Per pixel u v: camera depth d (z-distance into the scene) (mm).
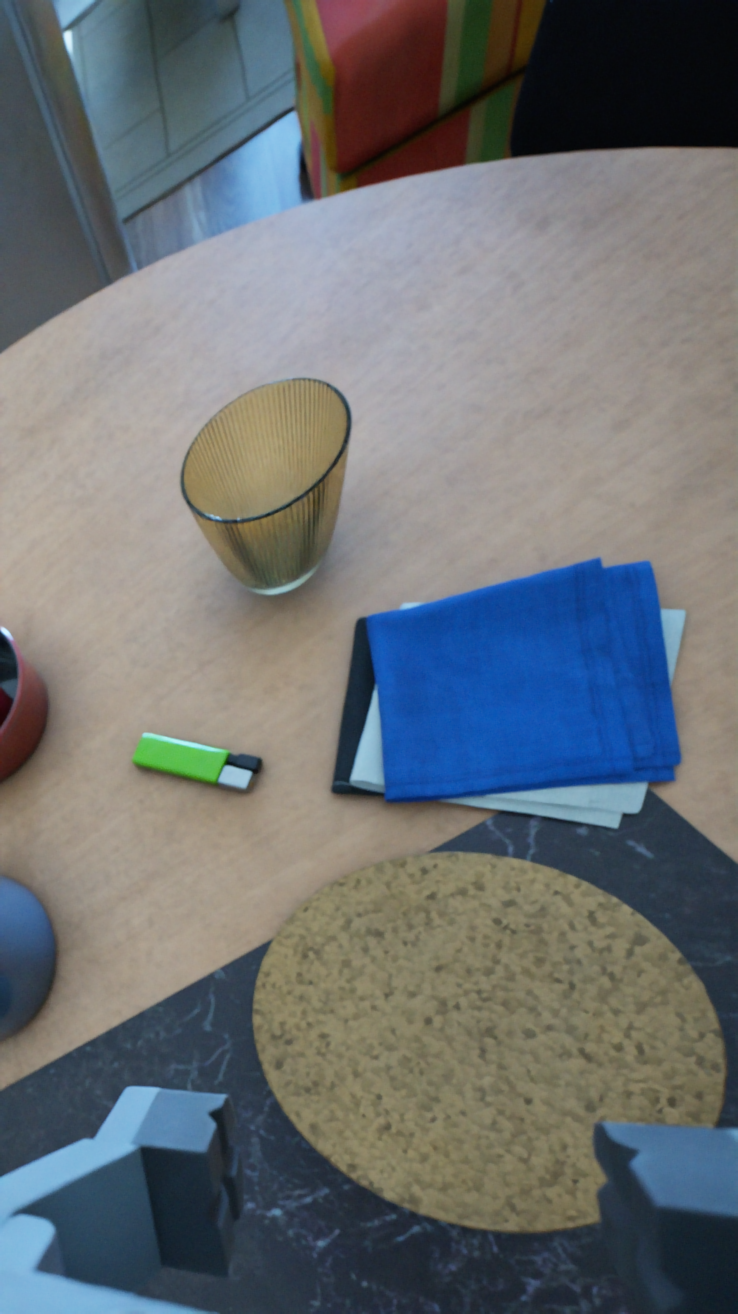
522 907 307
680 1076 269
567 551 335
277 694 398
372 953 334
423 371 391
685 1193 55
